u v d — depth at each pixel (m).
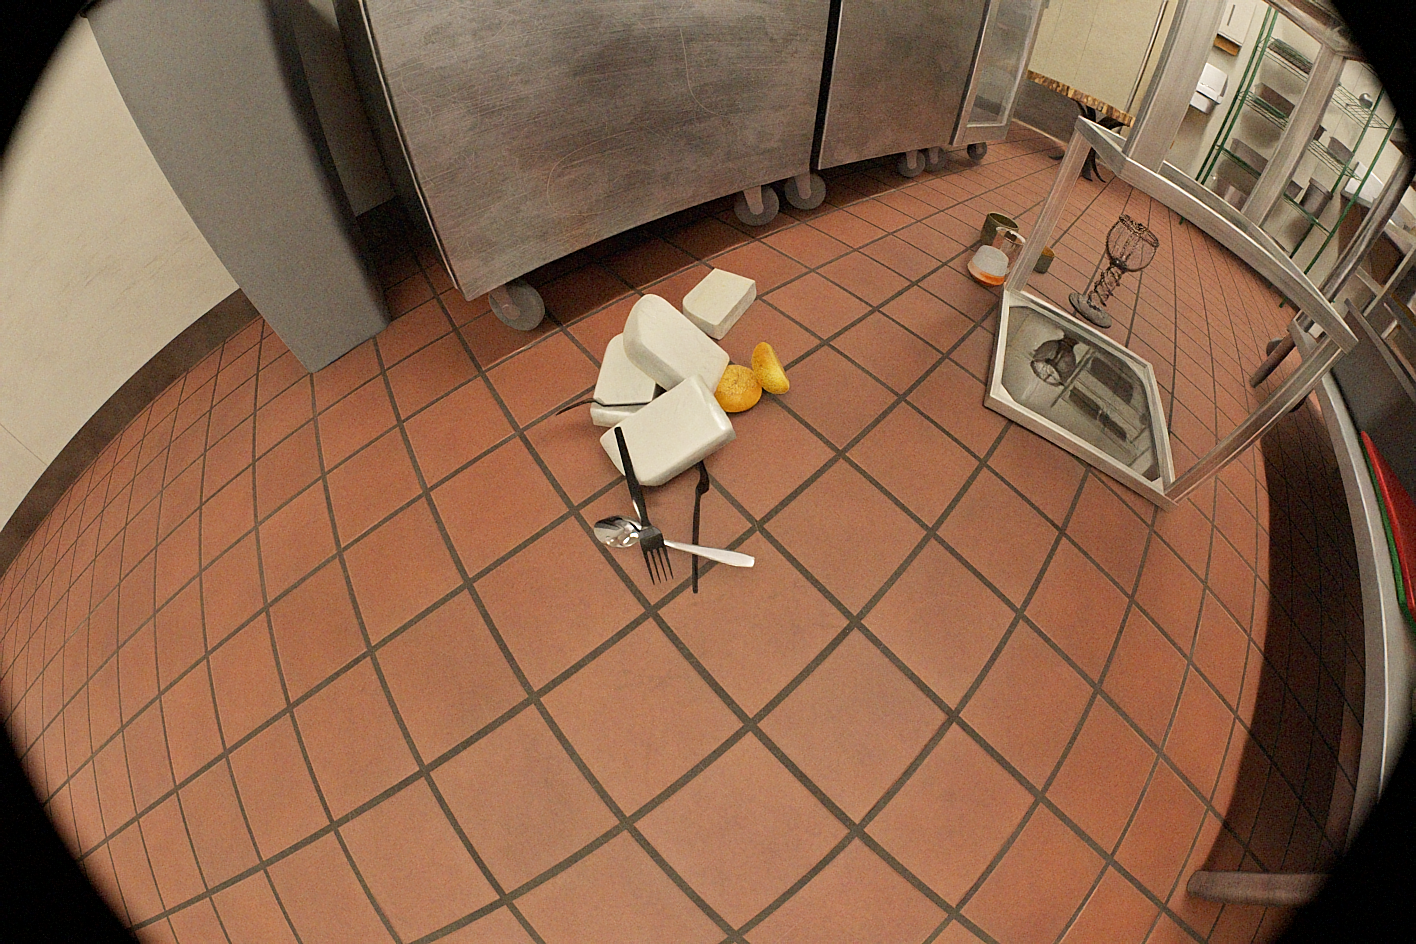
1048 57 1.891
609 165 0.511
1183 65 0.167
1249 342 0.854
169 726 0.247
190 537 0.423
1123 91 1.629
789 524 0.490
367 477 0.513
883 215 0.980
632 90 0.450
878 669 0.391
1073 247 1.014
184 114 0.224
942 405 0.601
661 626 0.421
